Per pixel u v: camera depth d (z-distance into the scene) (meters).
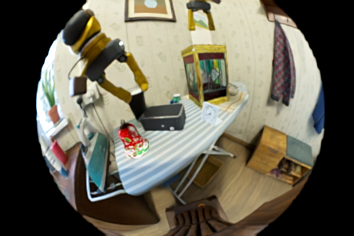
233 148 1.073
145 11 0.291
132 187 0.136
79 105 0.237
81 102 0.250
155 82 0.535
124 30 0.297
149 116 0.299
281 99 0.497
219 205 0.420
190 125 0.318
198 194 0.649
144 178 0.160
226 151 1.040
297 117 0.350
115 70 0.365
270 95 0.596
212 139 0.245
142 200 0.553
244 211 0.306
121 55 0.116
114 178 0.441
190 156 0.207
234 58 0.757
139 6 0.246
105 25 0.206
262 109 0.722
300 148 0.237
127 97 0.193
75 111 0.256
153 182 0.152
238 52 0.686
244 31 0.495
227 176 0.754
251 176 0.633
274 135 0.556
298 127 0.340
